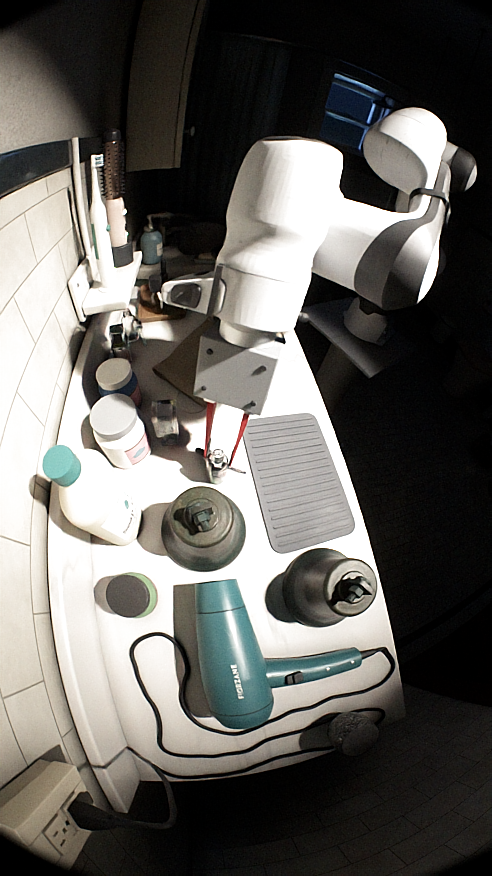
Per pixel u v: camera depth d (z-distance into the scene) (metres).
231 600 0.279
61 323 0.324
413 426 1.729
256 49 0.361
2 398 0.193
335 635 0.324
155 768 0.127
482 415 1.987
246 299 0.204
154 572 0.336
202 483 0.419
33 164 0.131
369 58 0.539
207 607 0.270
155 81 0.248
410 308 2.729
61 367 0.335
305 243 0.180
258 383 0.271
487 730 0.231
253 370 0.262
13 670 0.107
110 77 0.164
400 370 2.024
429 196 0.175
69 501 0.208
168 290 0.220
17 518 0.199
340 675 0.289
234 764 0.188
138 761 0.163
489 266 1.677
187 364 0.526
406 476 1.508
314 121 1.161
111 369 0.393
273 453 0.464
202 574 0.348
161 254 0.754
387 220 0.176
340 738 0.188
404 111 0.162
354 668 0.276
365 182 1.677
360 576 0.262
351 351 0.783
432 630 1.029
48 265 0.255
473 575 1.214
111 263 0.358
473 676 0.851
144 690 0.237
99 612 0.287
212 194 1.103
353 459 1.507
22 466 0.224
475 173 0.228
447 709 0.427
